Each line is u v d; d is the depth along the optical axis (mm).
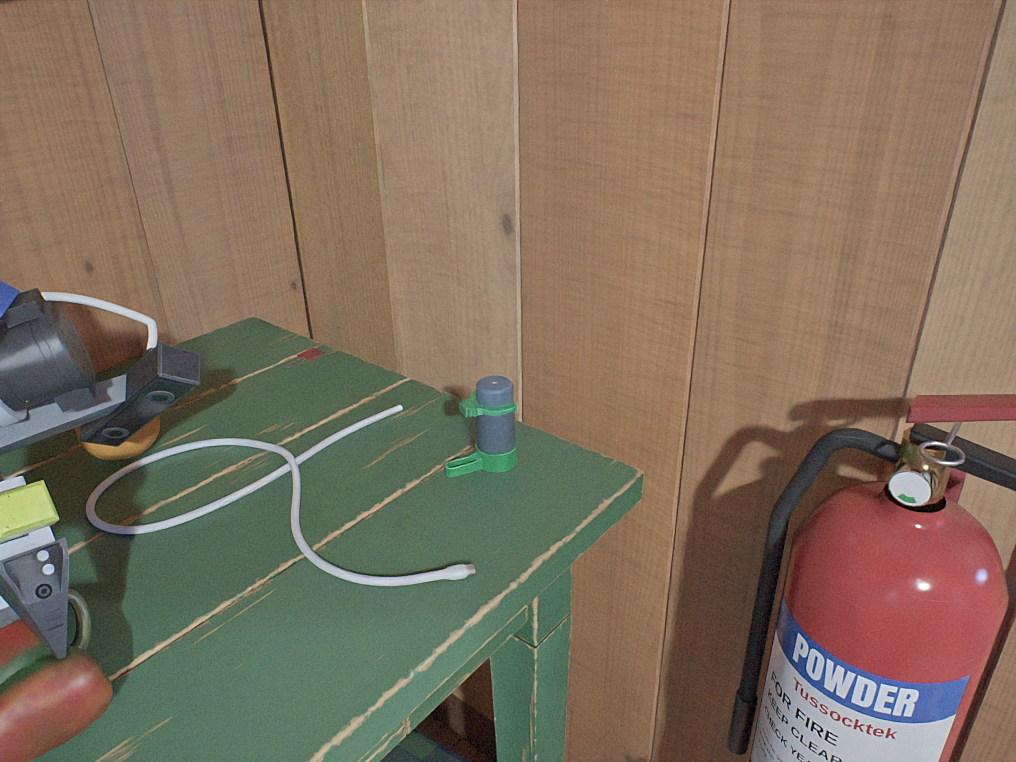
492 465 685
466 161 818
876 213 579
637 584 896
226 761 437
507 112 760
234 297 1019
